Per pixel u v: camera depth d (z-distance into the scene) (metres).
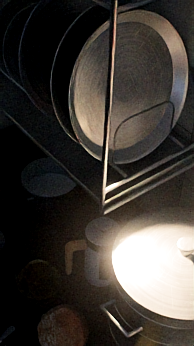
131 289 0.871
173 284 0.870
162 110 1.023
